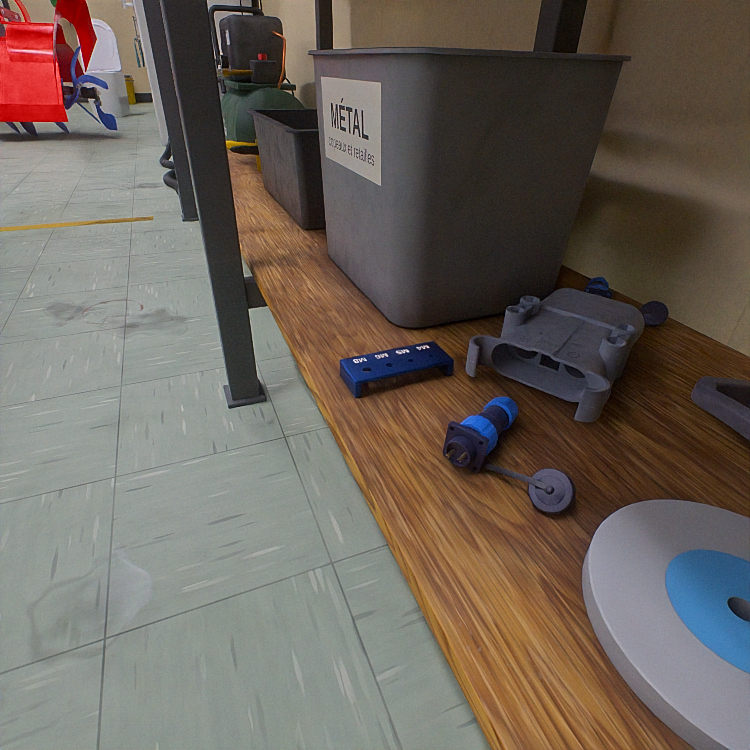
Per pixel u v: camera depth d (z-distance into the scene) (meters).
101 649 0.447
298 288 0.621
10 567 0.517
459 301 0.528
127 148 2.908
